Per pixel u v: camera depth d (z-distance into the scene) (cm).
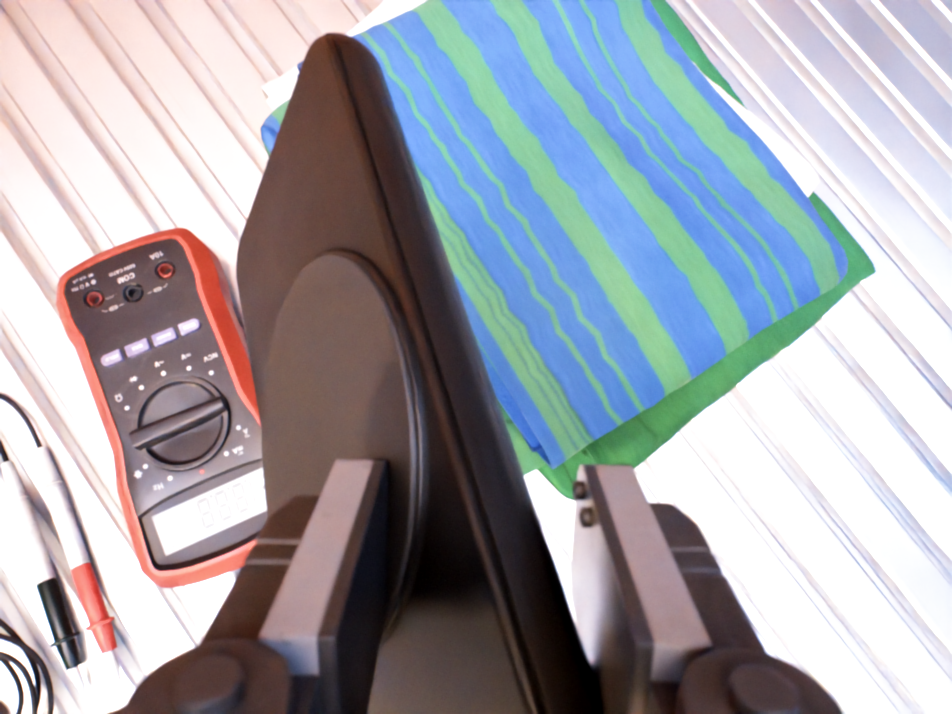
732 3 39.4
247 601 7.0
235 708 5.1
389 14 36.4
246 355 30.8
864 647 33.9
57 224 34.8
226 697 5.0
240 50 37.2
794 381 36.4
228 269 34.9
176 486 28.9
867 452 35.0
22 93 36.0
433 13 33.9
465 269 33.6
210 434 29.4
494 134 33.8
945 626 33.5
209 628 6.6
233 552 28.6
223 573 29.0
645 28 35.8
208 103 36.5
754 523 35.2
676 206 33.2
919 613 33.7
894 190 37.8
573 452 31.2
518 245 33.0
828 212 35.5
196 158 37.2
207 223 35.3
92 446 32.9
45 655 32.0
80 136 35.8
